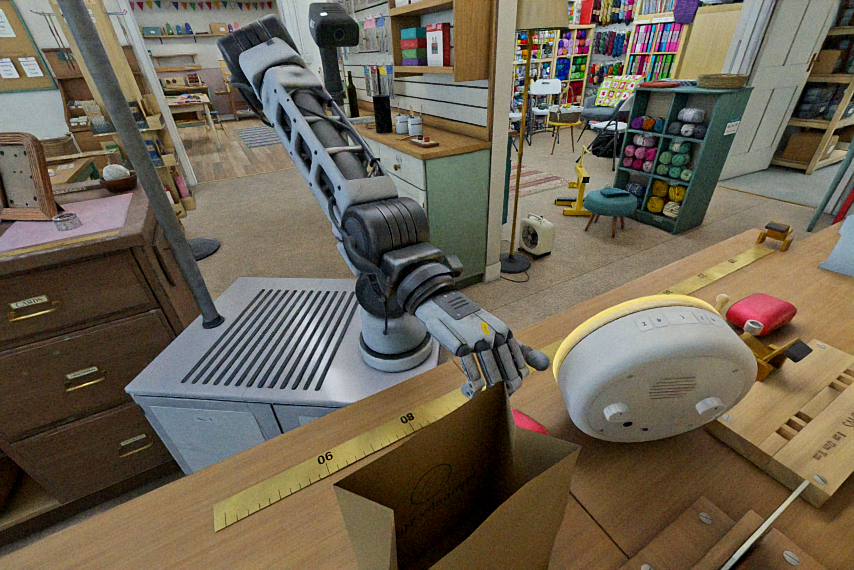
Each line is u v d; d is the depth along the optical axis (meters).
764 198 3.346
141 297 1.004
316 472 0.389
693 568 0.277
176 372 0.919
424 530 0.300
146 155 0.830
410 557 0.310
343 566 0.317
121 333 1.020
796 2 3.062
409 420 0.438
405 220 0.405
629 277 2.339
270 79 0.480
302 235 3.119
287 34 0.565
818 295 0.610
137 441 1.187
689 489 0.358
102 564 0.327
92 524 0.356
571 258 2.578
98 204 1.122
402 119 2.136
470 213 2.050
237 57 0.553
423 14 2.040
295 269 2.625
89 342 0.992
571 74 6.009
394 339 0.849
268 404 0.850
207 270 2.672
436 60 1.841
